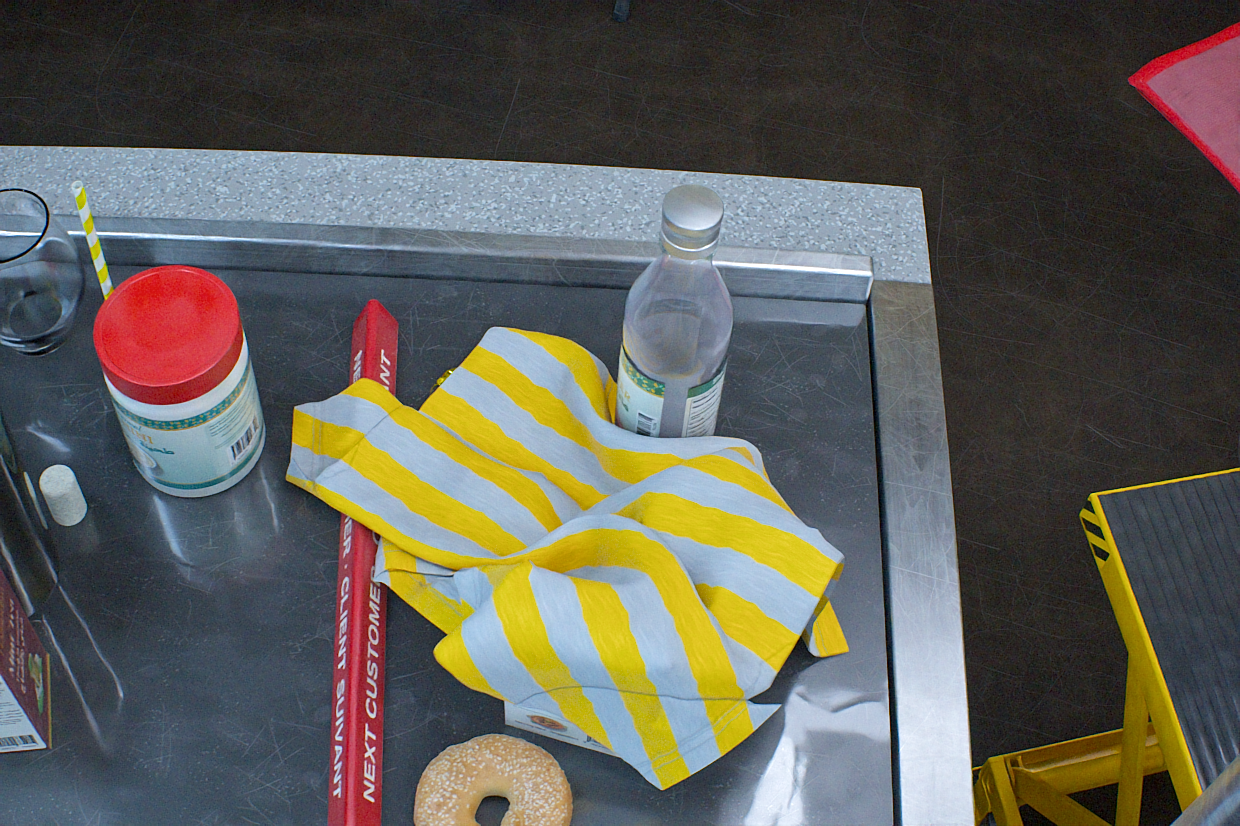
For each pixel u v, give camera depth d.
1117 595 1.300
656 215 1.173
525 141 2.369
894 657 0.990
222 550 1.004
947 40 2.546
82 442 1.042
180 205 1.157
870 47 2.524
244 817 0.908
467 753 0.913
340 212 1.160
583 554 0.936
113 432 1.047
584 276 1.127
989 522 2.053
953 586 1.019
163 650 0.963
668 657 0.821
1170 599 1.276
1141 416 2.158
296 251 1.112
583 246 1.115
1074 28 2.587
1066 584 2.008
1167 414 2.163
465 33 2.491
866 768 0.948
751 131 2.405
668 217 0.859
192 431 0.963
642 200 1.181
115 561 0.995
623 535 0.900
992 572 2.013
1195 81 2.536
